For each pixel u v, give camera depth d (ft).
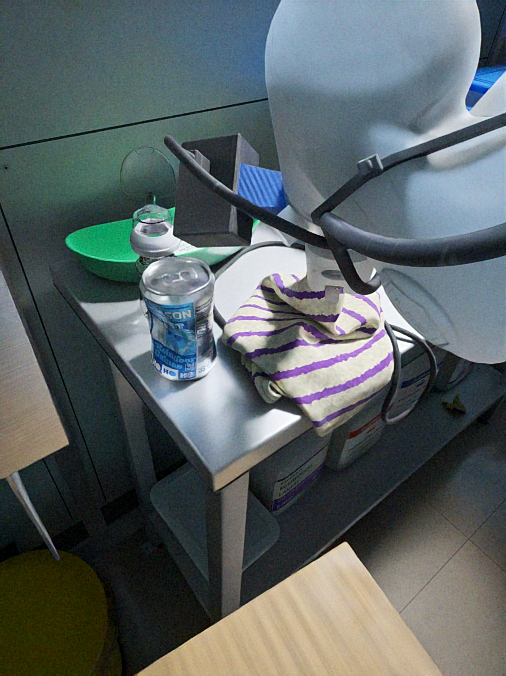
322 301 1.564
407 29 0.472
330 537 3.355
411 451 3.935
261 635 1.403
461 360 4.164
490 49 3.273
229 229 0.941
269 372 1.480
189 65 1.977
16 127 1.702
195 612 3.542
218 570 2.193
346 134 0.497
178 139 2.143
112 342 1.676
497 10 3.076
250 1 1.986
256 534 2.976
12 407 0.938
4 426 0.953
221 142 0.966
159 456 3.589
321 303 1.570
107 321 1.760
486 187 0.451
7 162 1.749
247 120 2.323
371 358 1.560
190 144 1.001
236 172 0.948
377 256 0.365
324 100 0.488
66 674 2.201
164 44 1.864
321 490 3.631
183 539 2.933
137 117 1.963
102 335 1.718
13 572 2.507
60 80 1.705
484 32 3.123
